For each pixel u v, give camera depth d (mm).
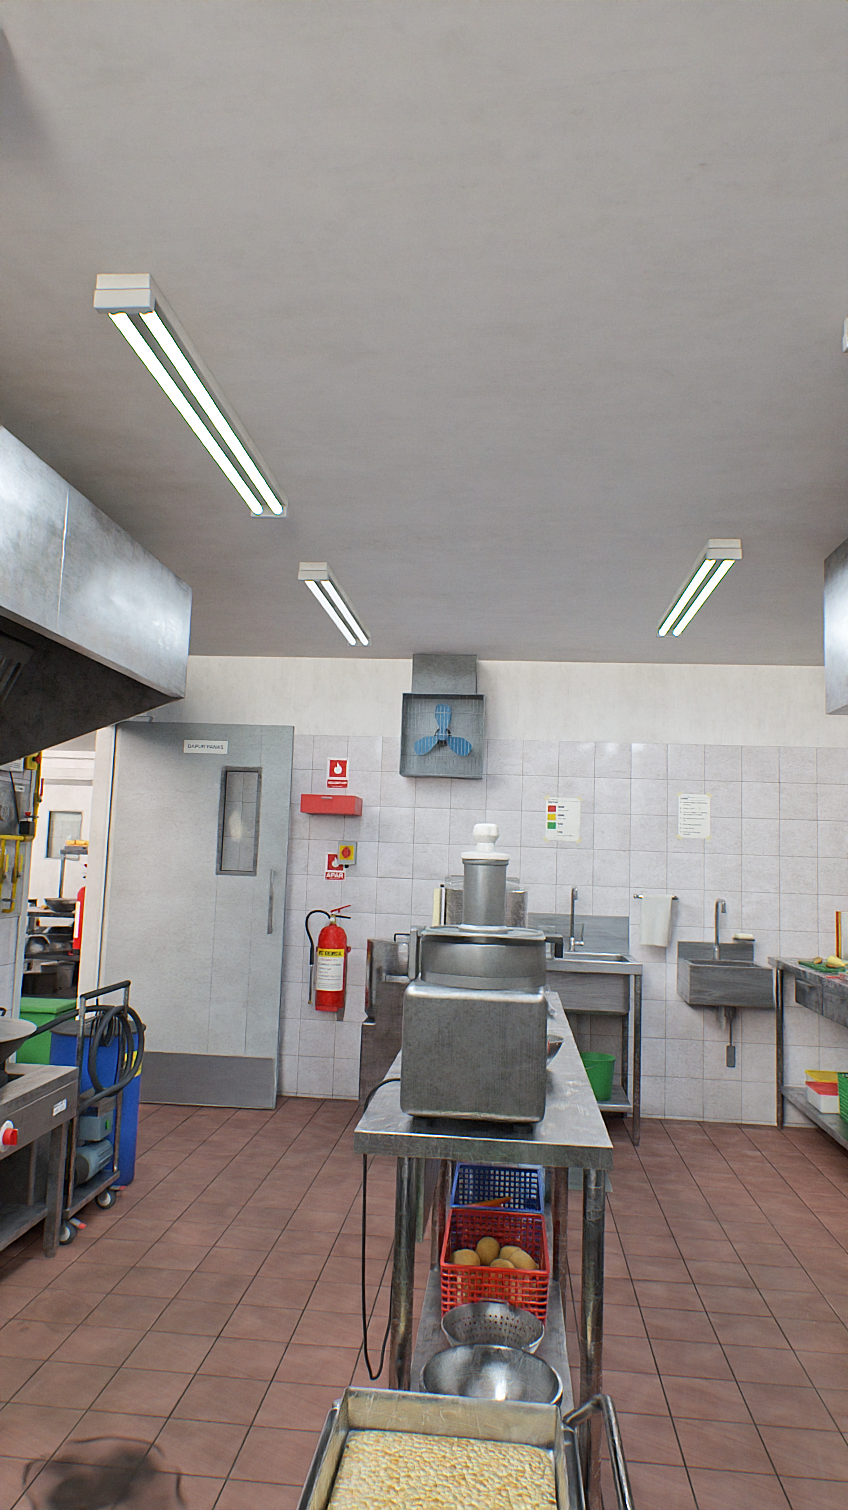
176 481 3036
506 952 1772
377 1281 3106
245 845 5611
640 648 5141
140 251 1870
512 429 2583
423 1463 1482
